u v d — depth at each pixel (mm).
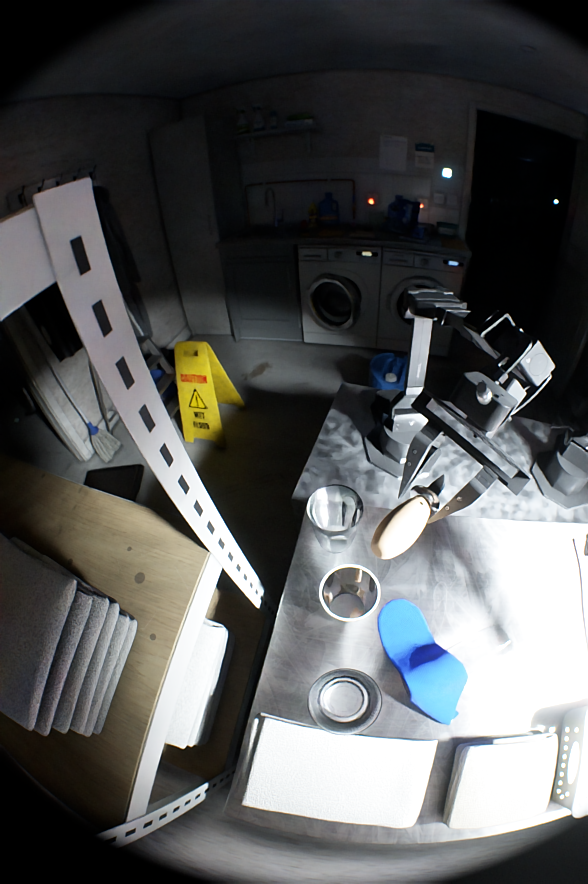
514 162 5216
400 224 2039
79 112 891
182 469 248
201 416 1790
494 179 5711
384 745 284
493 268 4465
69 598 167
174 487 237
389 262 2036
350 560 511
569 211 1759
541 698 305
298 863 128
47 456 1836
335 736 297
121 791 118
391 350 2573
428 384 2250
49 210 87
